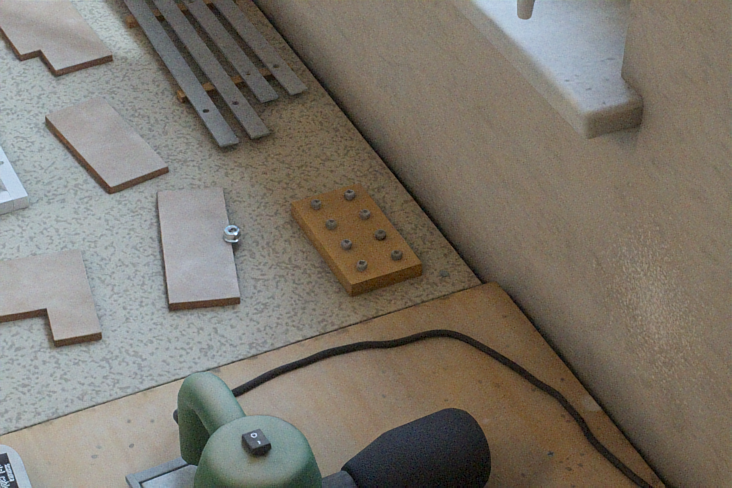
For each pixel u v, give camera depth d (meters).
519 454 1.363
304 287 1.533
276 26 1.860
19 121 1.705
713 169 1.187
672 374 1.310
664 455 1.354
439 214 1.612
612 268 1.348
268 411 1.392
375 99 1.674
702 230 1.220
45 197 1.619
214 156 1.670
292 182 1.642
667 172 1.241
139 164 1.645
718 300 1.225
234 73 1.772
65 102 1.729
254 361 1.434
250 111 1.706
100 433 1.371
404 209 1.616
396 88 1.623
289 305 1.515
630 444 1.374
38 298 1.504
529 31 1.303
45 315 1.500
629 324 1.347
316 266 1.554
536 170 1.418
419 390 1.413
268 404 1.398
